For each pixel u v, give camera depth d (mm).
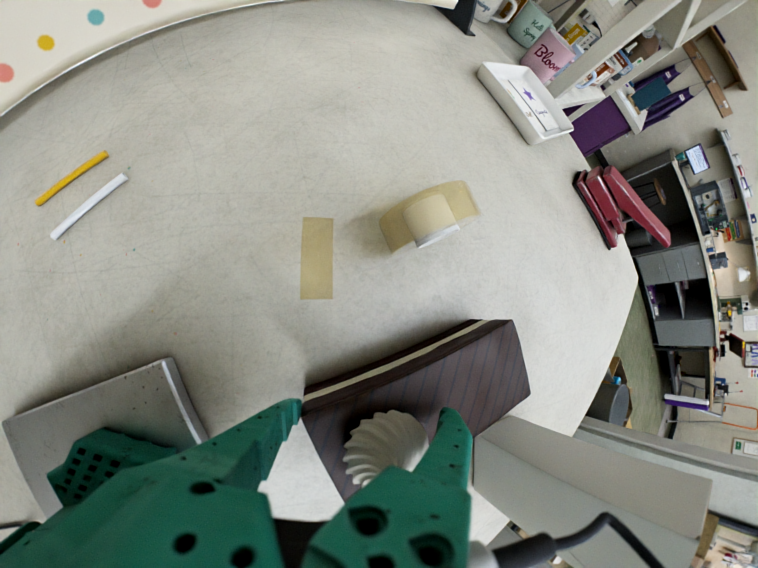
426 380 98
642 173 1604
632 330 1960
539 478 89
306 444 112
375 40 182
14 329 53
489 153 196
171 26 114
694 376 2053
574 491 70
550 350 183
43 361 61
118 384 74
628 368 1837
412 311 146
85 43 52
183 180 111
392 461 67
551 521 75
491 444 127
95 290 83
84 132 85
